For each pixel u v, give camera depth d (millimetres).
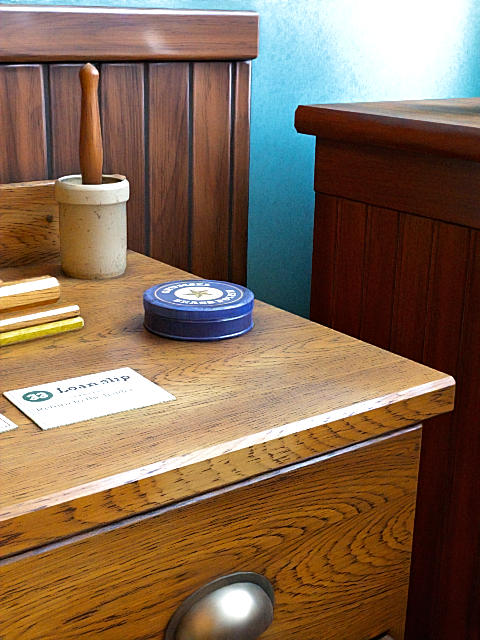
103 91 1101
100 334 832
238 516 647
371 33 1329
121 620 608
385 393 713
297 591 705
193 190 1212
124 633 613
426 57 1405
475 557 1086
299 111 1148
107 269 1006
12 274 1019
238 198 1258
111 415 663
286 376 743
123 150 1136
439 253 1052
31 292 820
